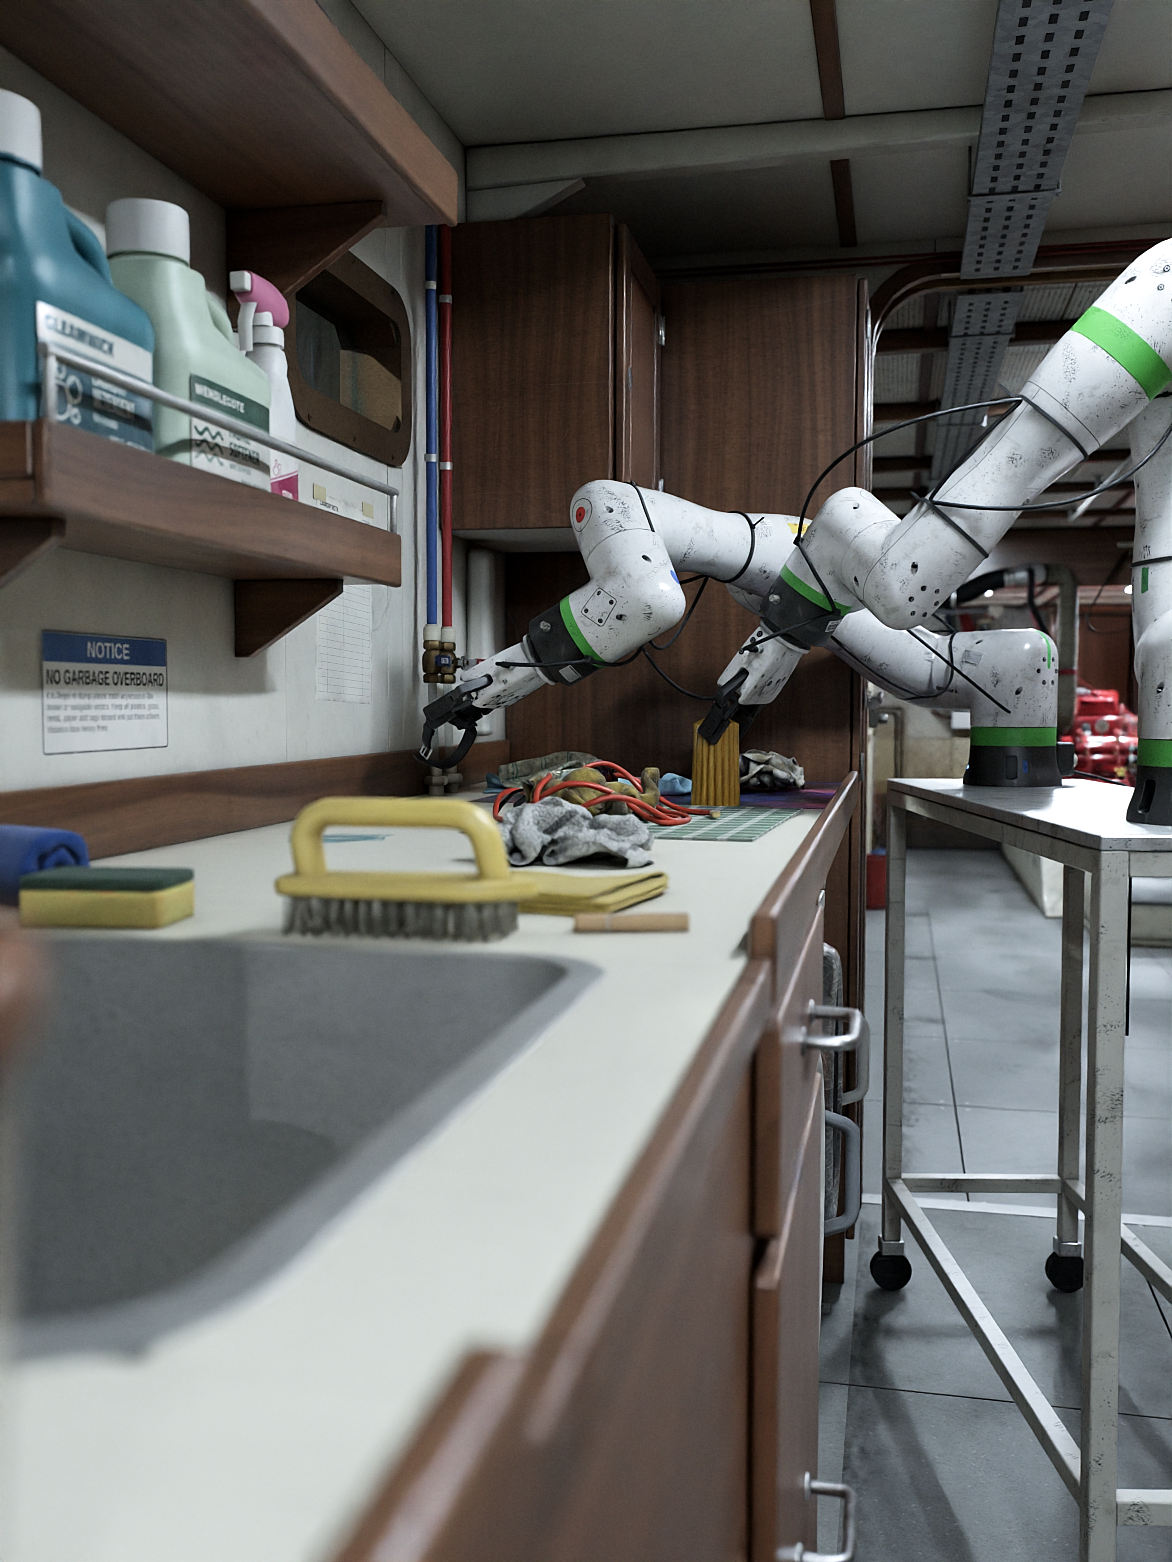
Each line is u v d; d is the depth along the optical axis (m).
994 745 2.348
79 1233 0.874
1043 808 1.878
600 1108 0.523
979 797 2.085
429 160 1.504
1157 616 1.800
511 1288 0.364
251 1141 0.850
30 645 1.228
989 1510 1.901
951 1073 4.102
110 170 1.343
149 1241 0.865
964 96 2.210
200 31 1.148
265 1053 0.848
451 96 2.212
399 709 2.135
